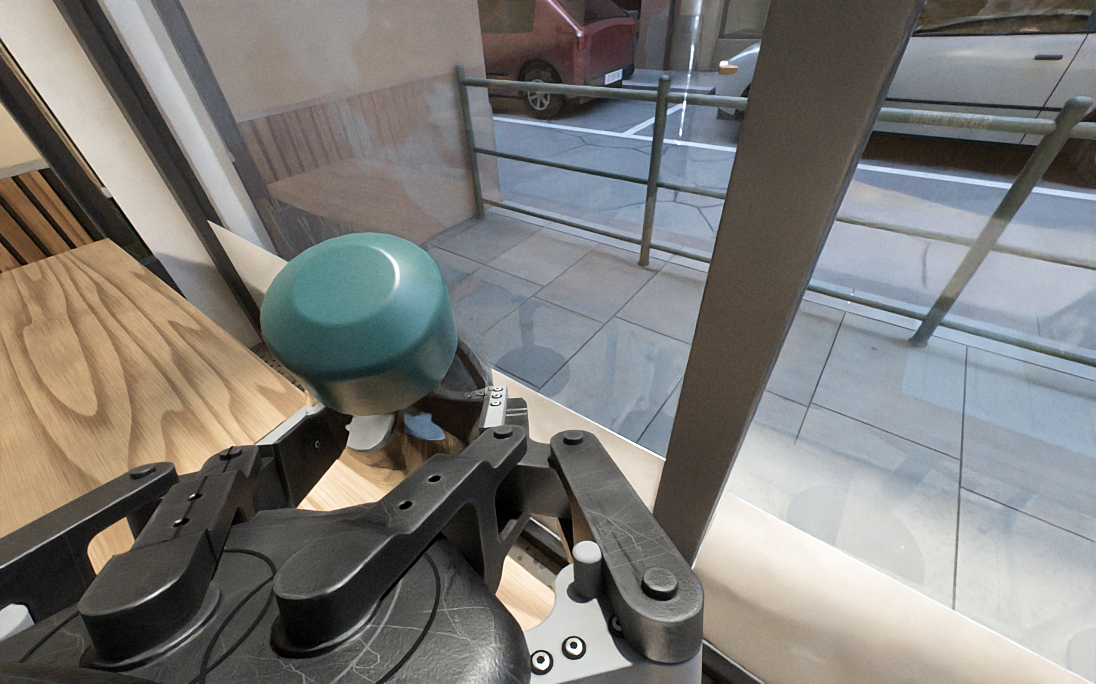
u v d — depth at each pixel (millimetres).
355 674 54
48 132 942
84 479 508
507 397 154
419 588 67
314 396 110
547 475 107
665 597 61
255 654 58
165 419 574
